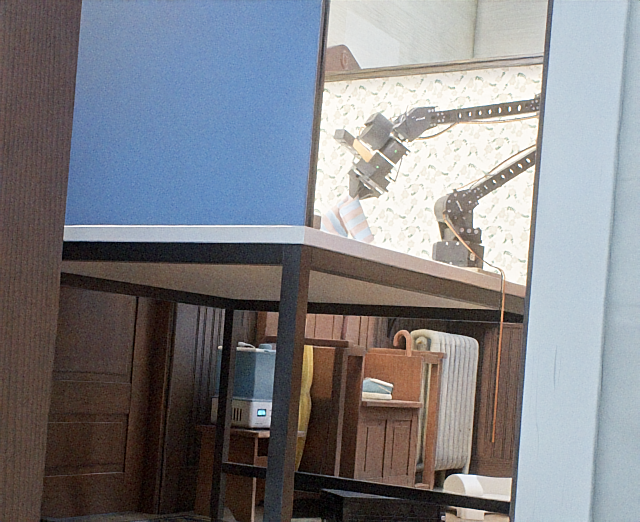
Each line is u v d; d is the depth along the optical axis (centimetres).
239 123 221.3
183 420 439.8
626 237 135.6
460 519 490.0
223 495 418.4
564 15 139.4
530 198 364.3
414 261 249.8
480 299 282.2
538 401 138.2
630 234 135.4
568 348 136.7
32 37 198.0
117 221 236.5
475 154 375.3
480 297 282.1
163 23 232.9
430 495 371.5
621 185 136.3
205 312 449.5
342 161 402.2
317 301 393.0
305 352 480.8
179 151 228.8
